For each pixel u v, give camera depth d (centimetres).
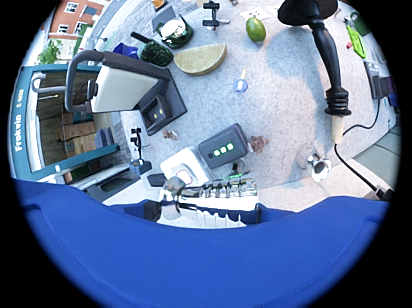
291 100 18.5
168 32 19.4
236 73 21.8
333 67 8.0
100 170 185.8
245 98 22.4
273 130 21.5
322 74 13.3
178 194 9.1
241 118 23.7
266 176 23.9
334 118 12.2
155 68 21.4
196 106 27.0
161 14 98.9
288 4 6.0
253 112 22.4
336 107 10.6
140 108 32.7
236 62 21.1
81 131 208.6
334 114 11.0
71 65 5.6
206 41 22.1
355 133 10.7
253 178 7.2
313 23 5.9
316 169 13.4
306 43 12.7
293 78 17.1
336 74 8.2
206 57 20.6
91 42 145.5
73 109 12.6
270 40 16.5
